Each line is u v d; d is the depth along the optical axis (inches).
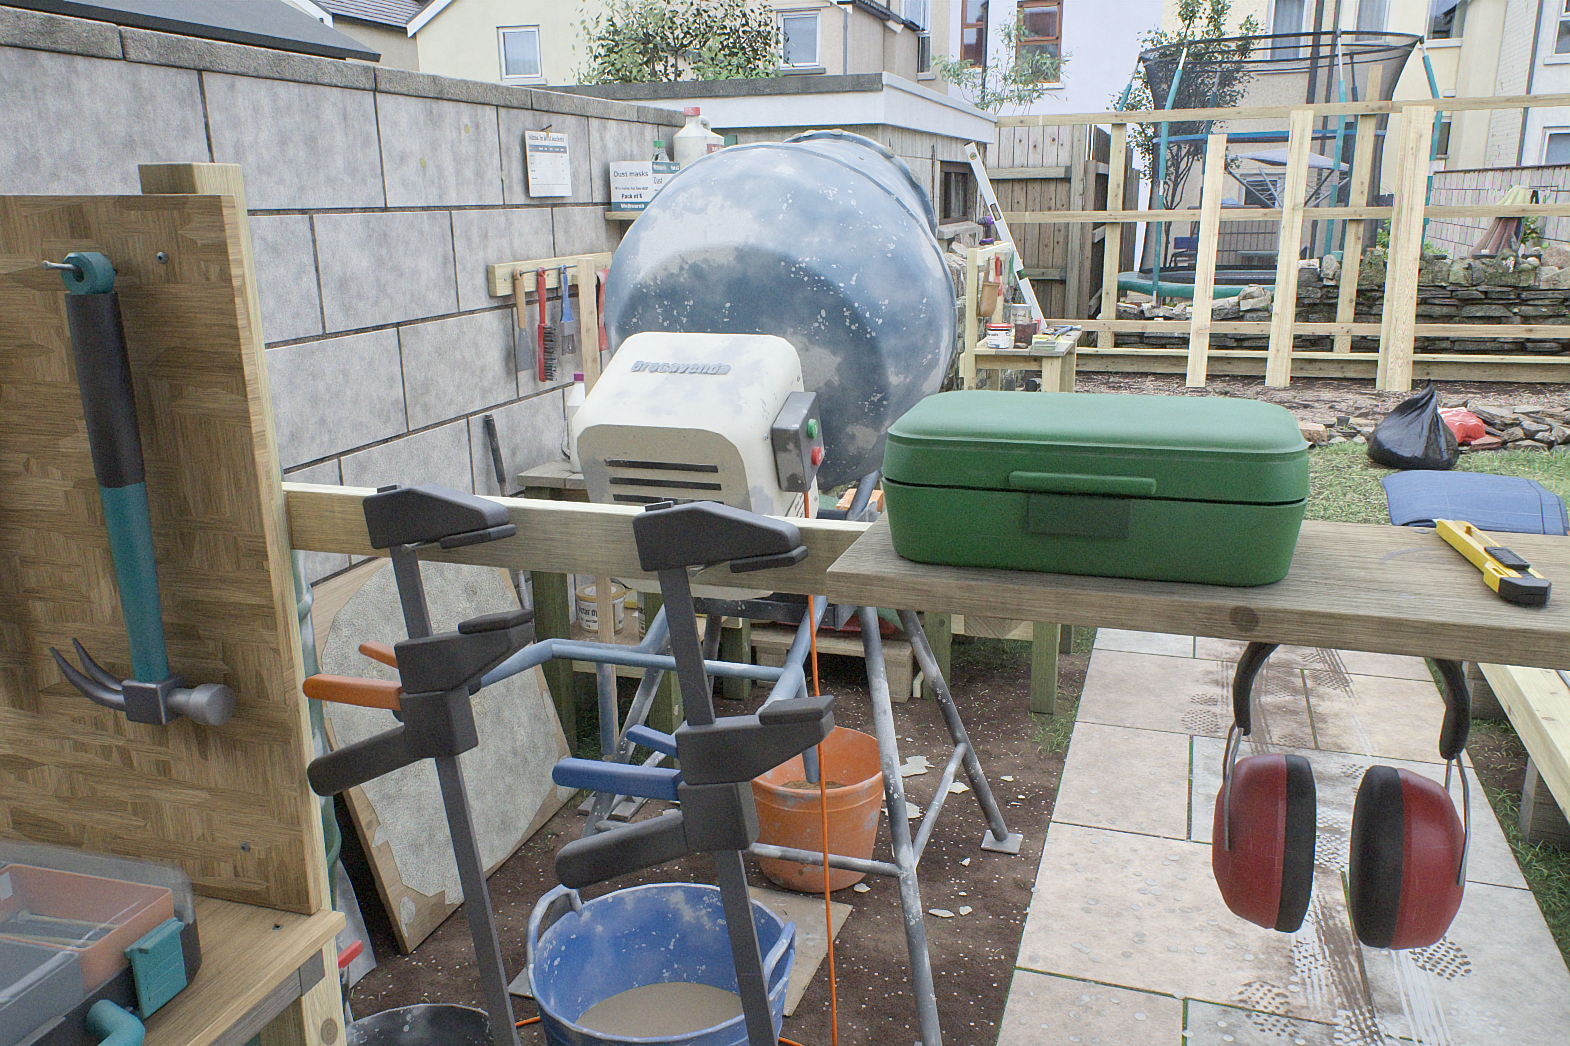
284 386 88.07
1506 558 23.91
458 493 33.42
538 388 121.95
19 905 35.04
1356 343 361.63
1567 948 92.52
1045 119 363.00
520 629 32.91
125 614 34.52
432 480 105.94
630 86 256.88
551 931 75.73
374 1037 70.71
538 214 119.75
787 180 76.25
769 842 99.84
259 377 34.94
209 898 37.99
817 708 30.53
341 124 92.04
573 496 118.67
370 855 91.37
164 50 76.18
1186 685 140.86
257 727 35.71
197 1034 31.91
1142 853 105.62
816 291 75.04
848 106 245.23
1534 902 98.31
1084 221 366.69
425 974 90.68
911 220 79.93
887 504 25.88
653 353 71.71
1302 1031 83.50
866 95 243.65
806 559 31.87
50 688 37.79
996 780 118.75
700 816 32.13
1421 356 346.07
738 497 67.85
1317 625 22.74
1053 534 24.36
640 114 139.00
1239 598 23.37
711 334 72.94
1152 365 370.98
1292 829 26.39
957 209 346.09
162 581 35.41
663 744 32.41
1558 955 91.70
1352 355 351.20
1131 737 127.68
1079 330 247.11
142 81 75.09
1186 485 23.53
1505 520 156.87
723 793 31.81
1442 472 172.43
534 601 119.97
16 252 34.01
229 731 36.07
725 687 138.35
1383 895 25.88
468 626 32.95
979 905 98.22
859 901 98.99
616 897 79.55
